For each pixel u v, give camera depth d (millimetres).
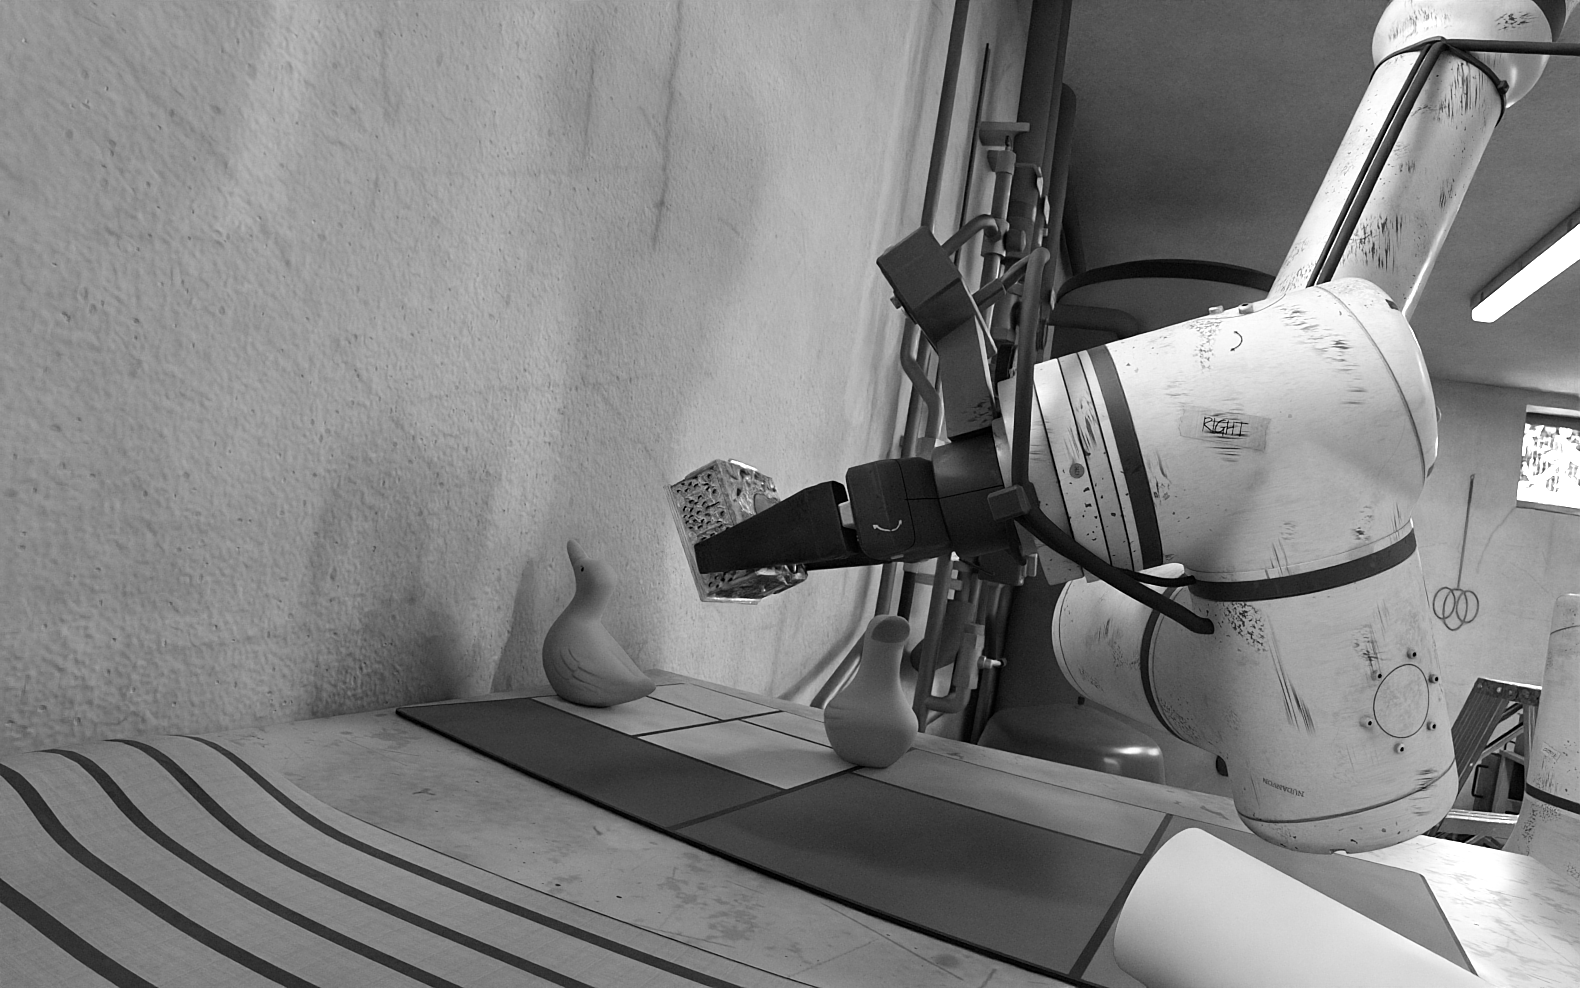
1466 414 3994
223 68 349
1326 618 333
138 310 334
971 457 392
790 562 389
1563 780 642
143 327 337
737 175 818
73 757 275
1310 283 479
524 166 548
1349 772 337
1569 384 3685
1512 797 3563
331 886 260
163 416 352
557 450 630
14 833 234
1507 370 3688
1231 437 335
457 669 559
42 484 308
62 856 234
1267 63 1914
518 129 536
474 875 295
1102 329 2206
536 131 552
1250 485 339
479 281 528
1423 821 335
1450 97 504
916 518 379
